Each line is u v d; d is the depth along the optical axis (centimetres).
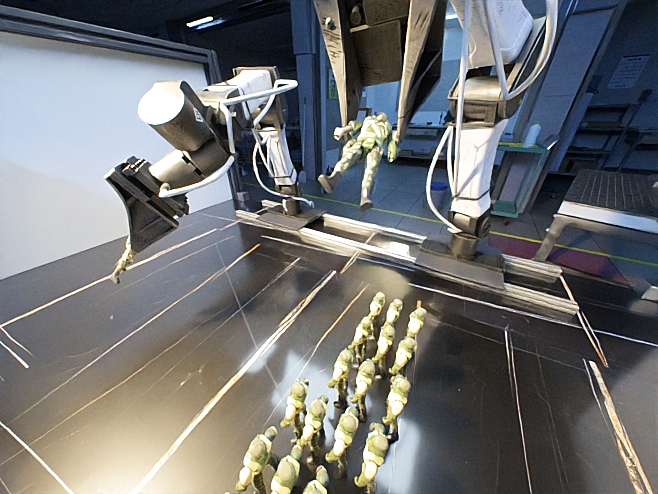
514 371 37.5
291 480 20.6
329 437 30.1
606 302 50.8
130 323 46.6
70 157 64.2
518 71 33.7
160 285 56.8
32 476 27.1
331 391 35.1
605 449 28.9
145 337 43.7
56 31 54.6
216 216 94.0
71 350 41.5
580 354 40.1
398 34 19.3
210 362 39.3
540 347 41.3
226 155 35.4
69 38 56.5
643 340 42.4
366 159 18.7
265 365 38.7
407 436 30.2
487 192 49.2
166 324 46.4
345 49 18.9
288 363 39.0
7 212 57.5
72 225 67.9
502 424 31.2
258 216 88.9
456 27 439.7
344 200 332.6
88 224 70.9
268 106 46.5
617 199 98.1
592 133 408.9
